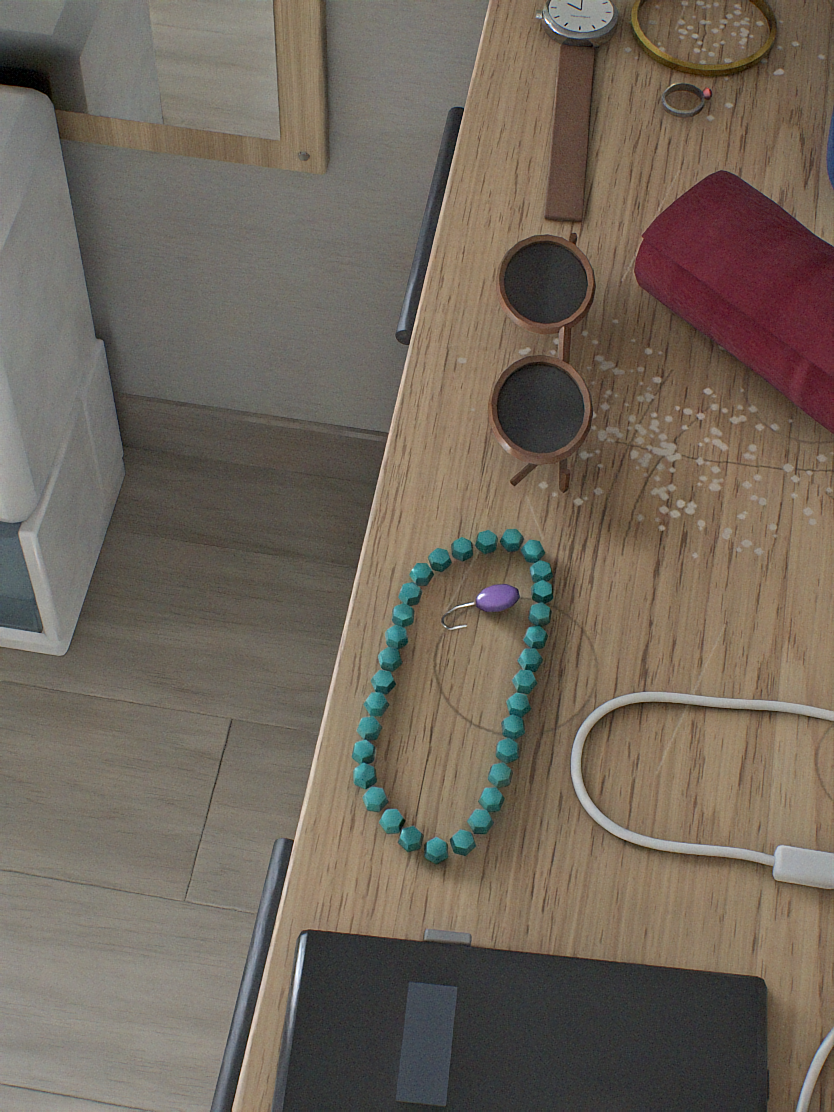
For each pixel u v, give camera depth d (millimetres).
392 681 697
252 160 1519
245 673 1749
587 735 694
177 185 1588
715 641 717
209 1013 1567
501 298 782
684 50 901
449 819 674
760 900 658
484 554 738
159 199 1606
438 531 743
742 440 771
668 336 801
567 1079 613
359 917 653
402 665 709
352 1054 616
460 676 707
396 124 1489
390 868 663
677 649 715
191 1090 1531
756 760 689
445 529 744
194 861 1644
